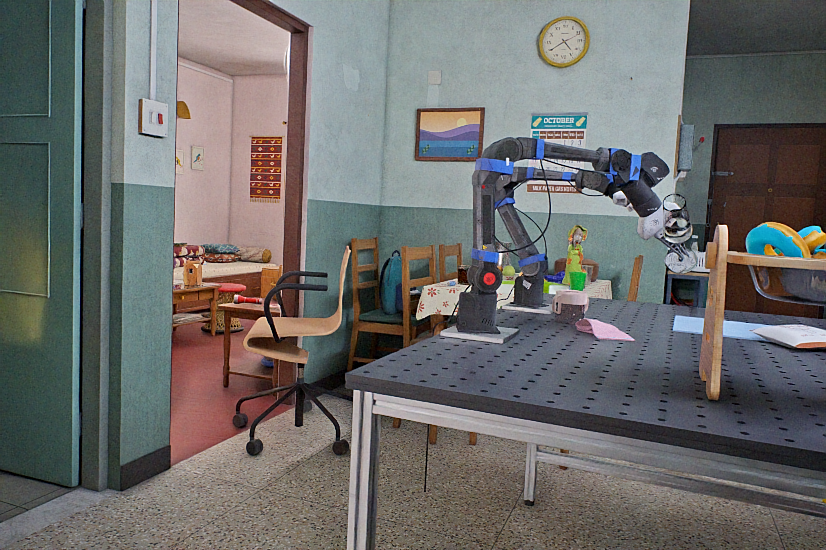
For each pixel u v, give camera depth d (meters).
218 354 4.588
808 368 1.244
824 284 0.908
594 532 2.202
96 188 2.240
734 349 1.408
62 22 2.207
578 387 1.009
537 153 1.382
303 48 3.317
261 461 2.677
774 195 5.545
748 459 0.805
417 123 4.127
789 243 0.921
